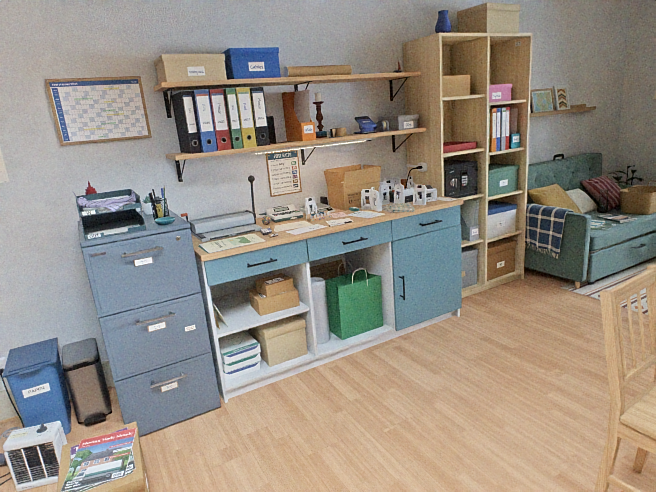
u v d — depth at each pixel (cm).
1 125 225.6
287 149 271.5
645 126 456.5
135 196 220.3
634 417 147.4
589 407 222.1
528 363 263.3
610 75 453.4
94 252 200.1
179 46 257.6
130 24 243.8
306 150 308.7
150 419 227.8
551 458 192.8
